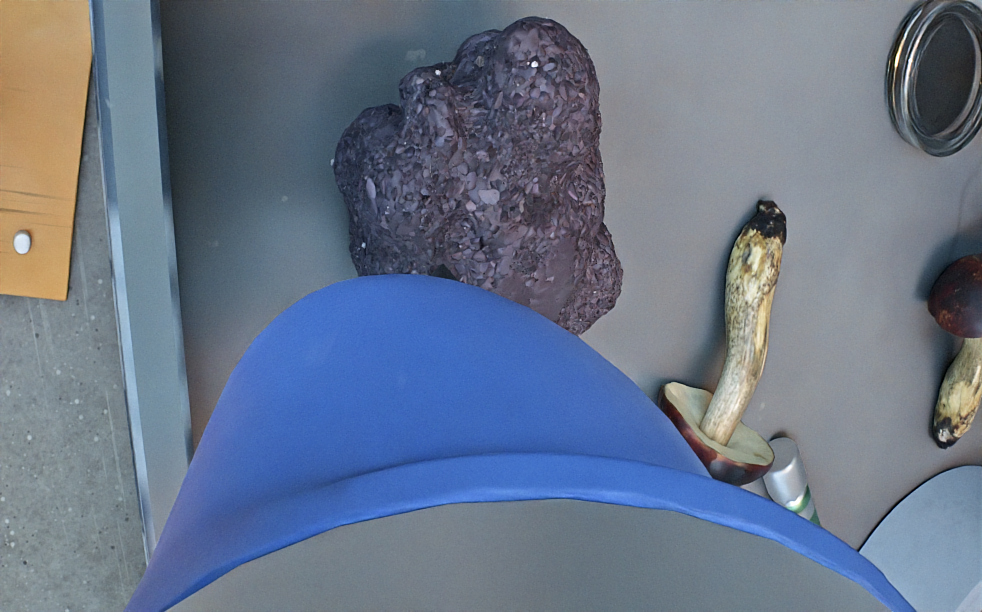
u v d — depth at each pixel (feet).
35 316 3.356
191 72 0.744
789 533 0.203
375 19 0.785
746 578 0.181
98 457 3.589
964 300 1.024
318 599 0.175
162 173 0.620
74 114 3.179
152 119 0.607
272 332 0.334
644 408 0.341
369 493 0.201
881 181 1.028
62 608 3.702
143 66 0.595
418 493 0.198
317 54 0.776
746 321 0.936
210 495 0.251
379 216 0.678
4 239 3.203
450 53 0.816
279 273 0.817
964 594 1.060
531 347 0.323
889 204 1.041
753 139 0.951
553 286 0.736
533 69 0.662
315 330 0.315
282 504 0.208
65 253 3.297
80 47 3.125
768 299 0.945
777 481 1.040
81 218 3.324
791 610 0.177
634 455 0.302
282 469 0.244
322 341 0.307
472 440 0.261
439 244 0.685
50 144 3.176
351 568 0.181
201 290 0.796
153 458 0.670
